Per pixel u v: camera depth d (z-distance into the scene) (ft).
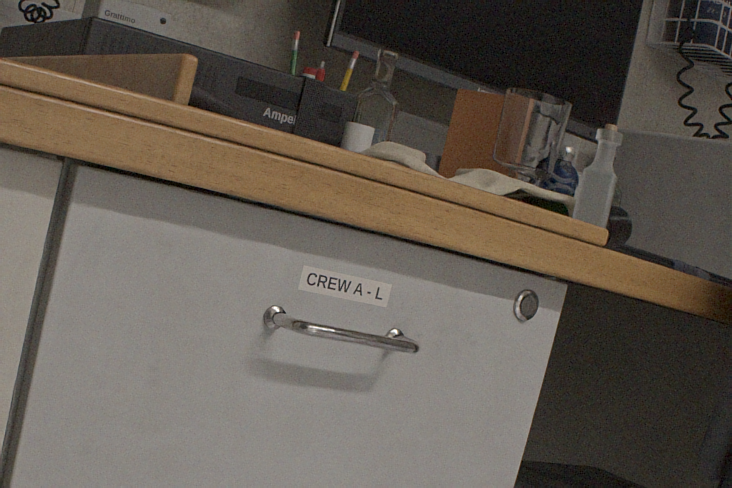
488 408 3.181
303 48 5.117
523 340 3.185
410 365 3.013
